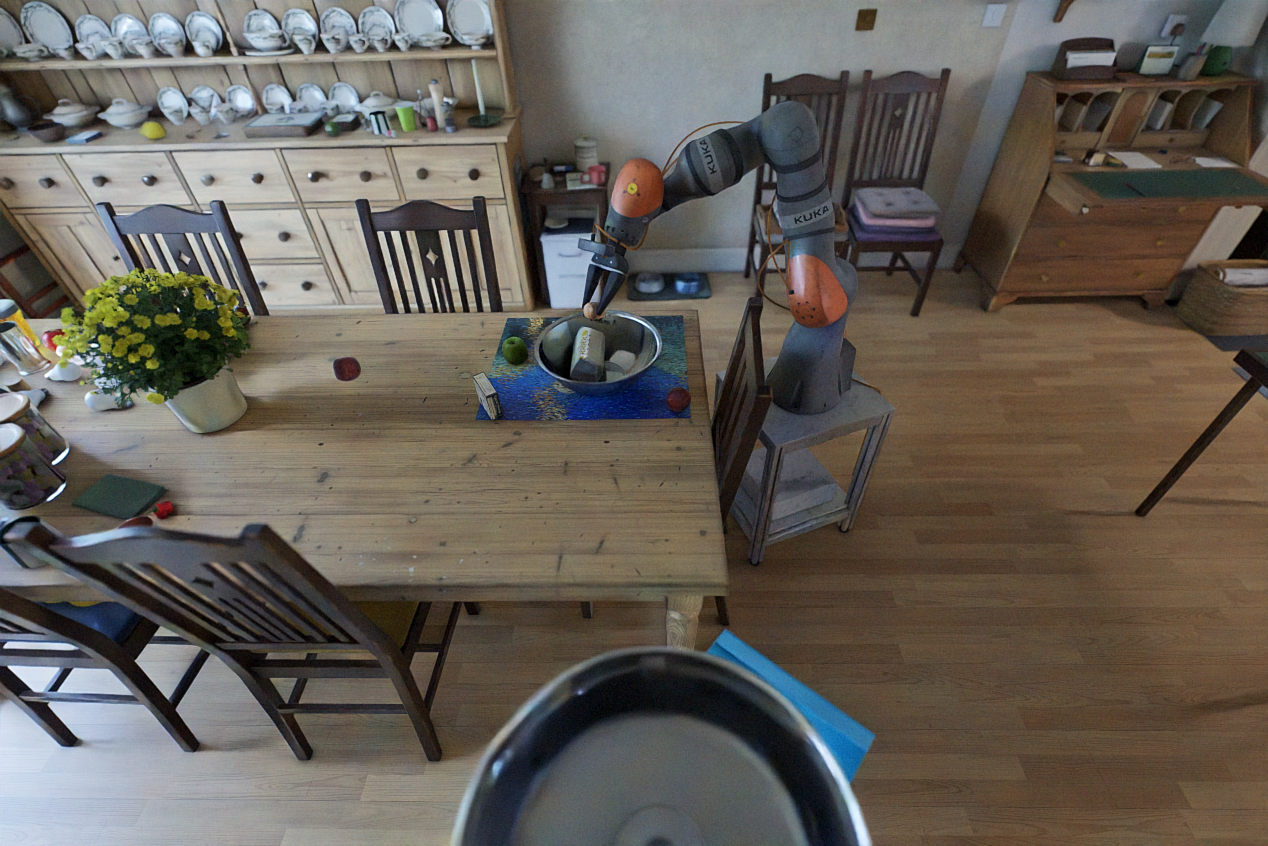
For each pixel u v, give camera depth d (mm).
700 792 912
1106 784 1618
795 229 1531
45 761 1733
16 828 1610
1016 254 3100
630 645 1946
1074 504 2321
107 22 2861
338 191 2974
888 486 2414
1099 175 2761
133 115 2961
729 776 927
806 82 2956
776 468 1811
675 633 1475
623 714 996
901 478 2443
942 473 2457
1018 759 1669
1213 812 1565
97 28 2871
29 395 1683
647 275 3645
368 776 1681
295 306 3434
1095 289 3229
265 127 2799
